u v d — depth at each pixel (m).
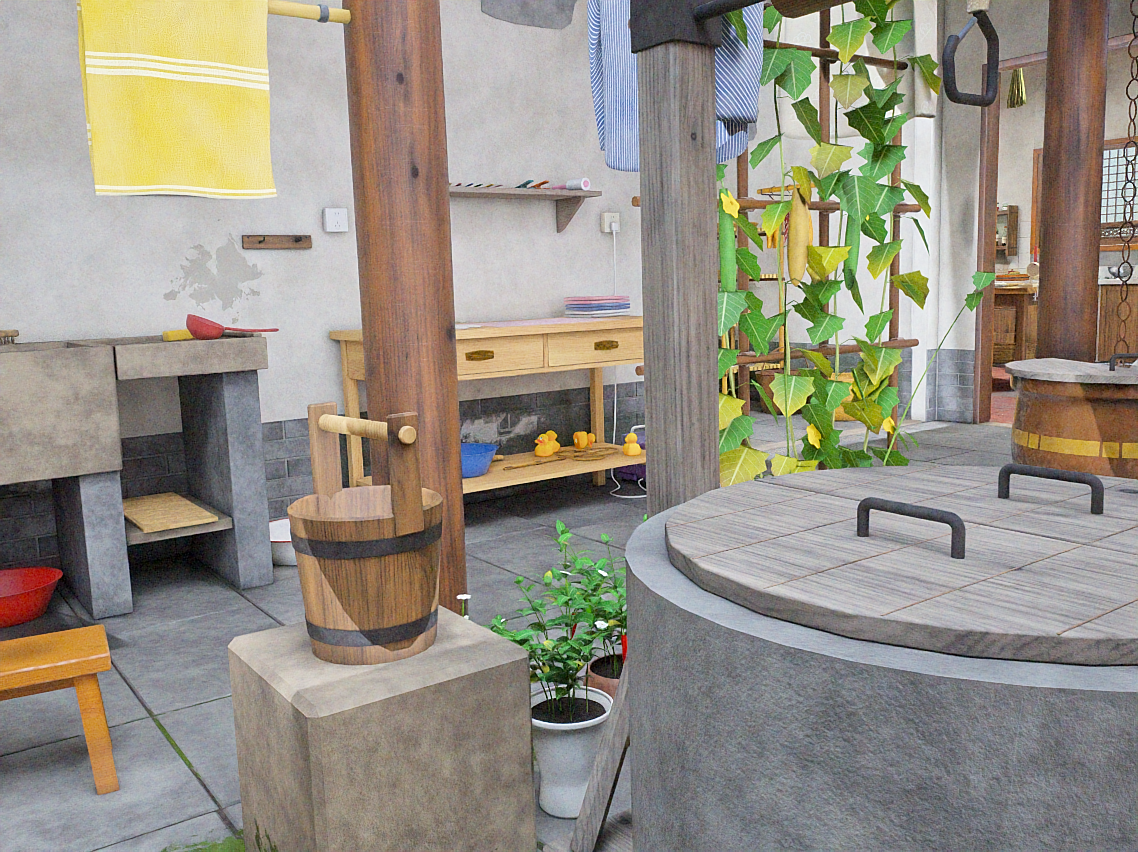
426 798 1.414
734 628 0.924
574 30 4.399
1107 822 0.778
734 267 2.114
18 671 1.827
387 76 1.819
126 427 3.473
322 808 1.325
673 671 1.014
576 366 3.900
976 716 0.795
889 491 1.355
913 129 6.172
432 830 1.425
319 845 1.334
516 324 3.847
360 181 1.873
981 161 5.831
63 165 3.280
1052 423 2.767
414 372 1.900
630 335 4.044
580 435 4.401
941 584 0.950
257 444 3.160
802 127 2.707
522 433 4.444
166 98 1.655
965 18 5.815
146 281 3.465
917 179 6.073
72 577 3.164
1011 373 2.889
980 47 5.761
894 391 2.436
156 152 1.653
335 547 1.407
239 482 3.138
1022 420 2.888
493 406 4.343
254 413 3.144
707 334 1.528
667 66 1.449
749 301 2.182
